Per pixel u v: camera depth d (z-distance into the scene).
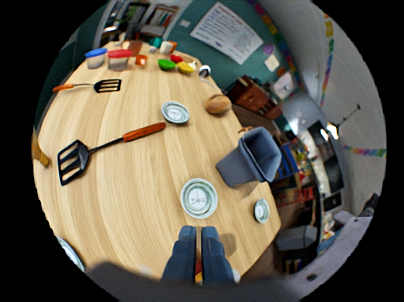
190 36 1.294
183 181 0.254
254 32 1.328
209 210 0.234
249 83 2.484
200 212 0.224
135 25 0.801
